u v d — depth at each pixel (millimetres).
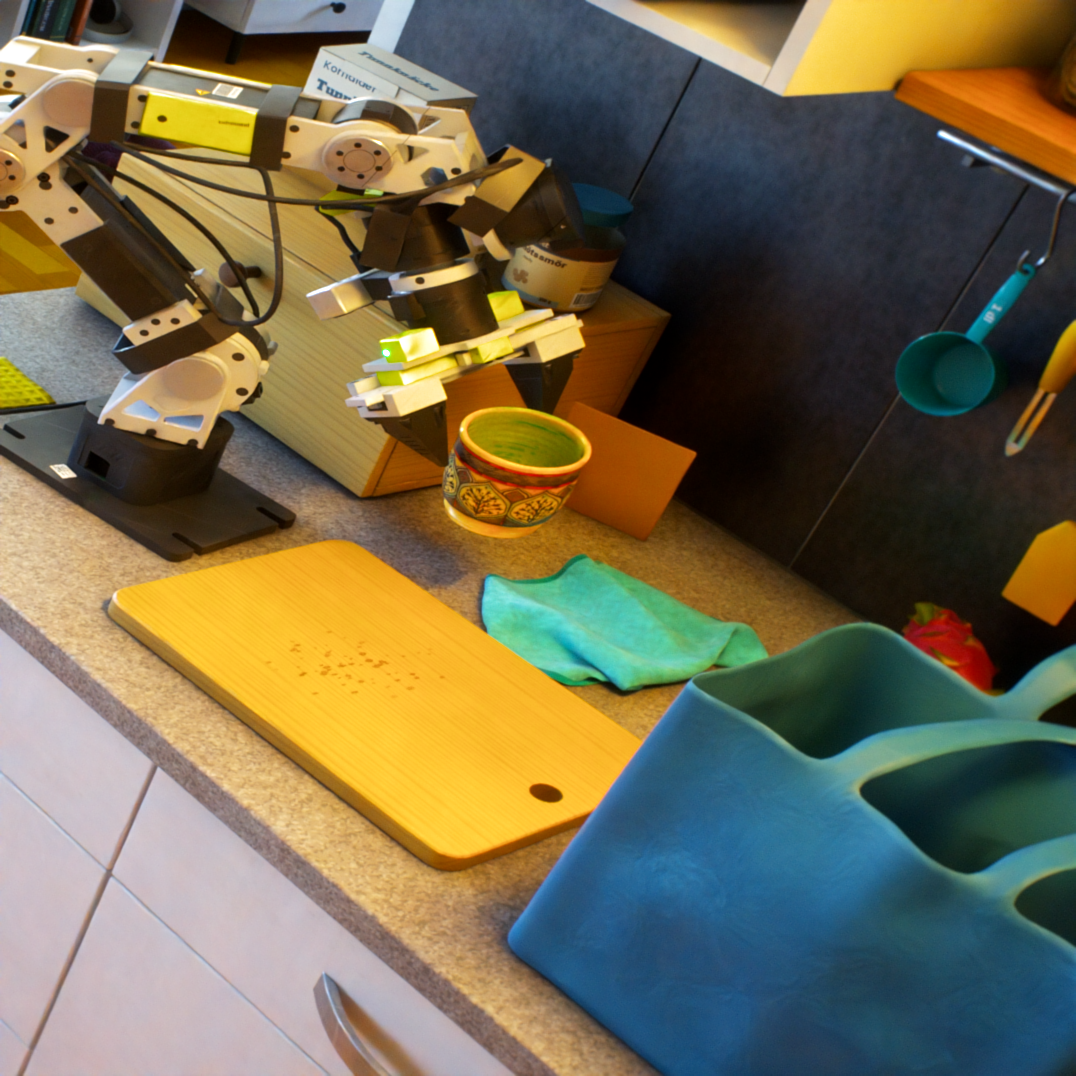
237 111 1507
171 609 1576
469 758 1497
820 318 1777
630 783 1255
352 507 1791
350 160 1511
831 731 1370
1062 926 1259
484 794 1465
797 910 1176
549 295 1793
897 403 1743
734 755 1210
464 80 1991
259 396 1678
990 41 1457
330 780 1456
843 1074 1181
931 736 1208
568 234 1539
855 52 1376
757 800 1201
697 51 1403
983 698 1296
